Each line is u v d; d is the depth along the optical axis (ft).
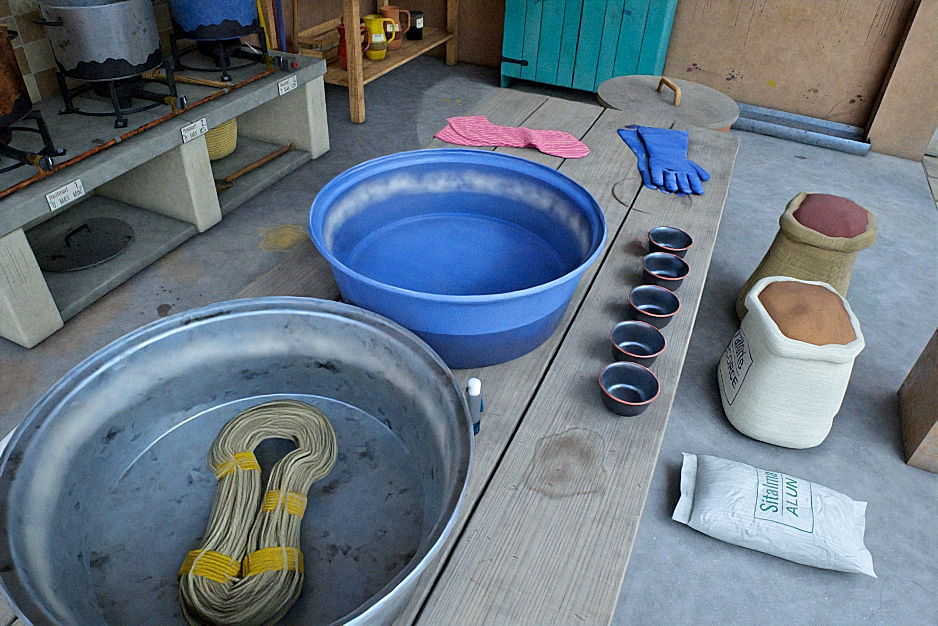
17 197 5.509
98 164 6.062
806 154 10.454
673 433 5.498
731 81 11.518
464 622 1.772
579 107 4.984
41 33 7.086
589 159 4.224
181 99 6.818
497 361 2.578
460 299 2.200
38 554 1.531
